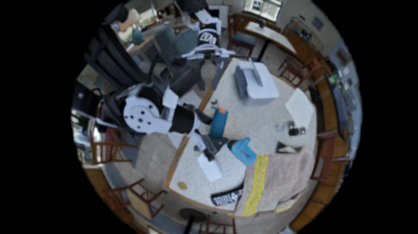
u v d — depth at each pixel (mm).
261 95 250
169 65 86
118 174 572
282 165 221
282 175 198
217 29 151
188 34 956
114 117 69
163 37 676
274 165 236
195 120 154
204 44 146
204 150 134
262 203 164
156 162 847
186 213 546
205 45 146
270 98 254
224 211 174
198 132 160
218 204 177
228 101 324
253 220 465
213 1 1228
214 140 159
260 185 198
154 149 907
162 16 1825
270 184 196
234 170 244
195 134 146
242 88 266
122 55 62
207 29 137
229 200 185
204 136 152
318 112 571
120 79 86
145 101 78
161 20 1381
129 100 64
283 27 1273
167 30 614
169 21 1611
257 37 1969
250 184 204
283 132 284
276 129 281
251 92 252
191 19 152
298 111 316
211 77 1273
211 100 324
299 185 148
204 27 144
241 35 1023
